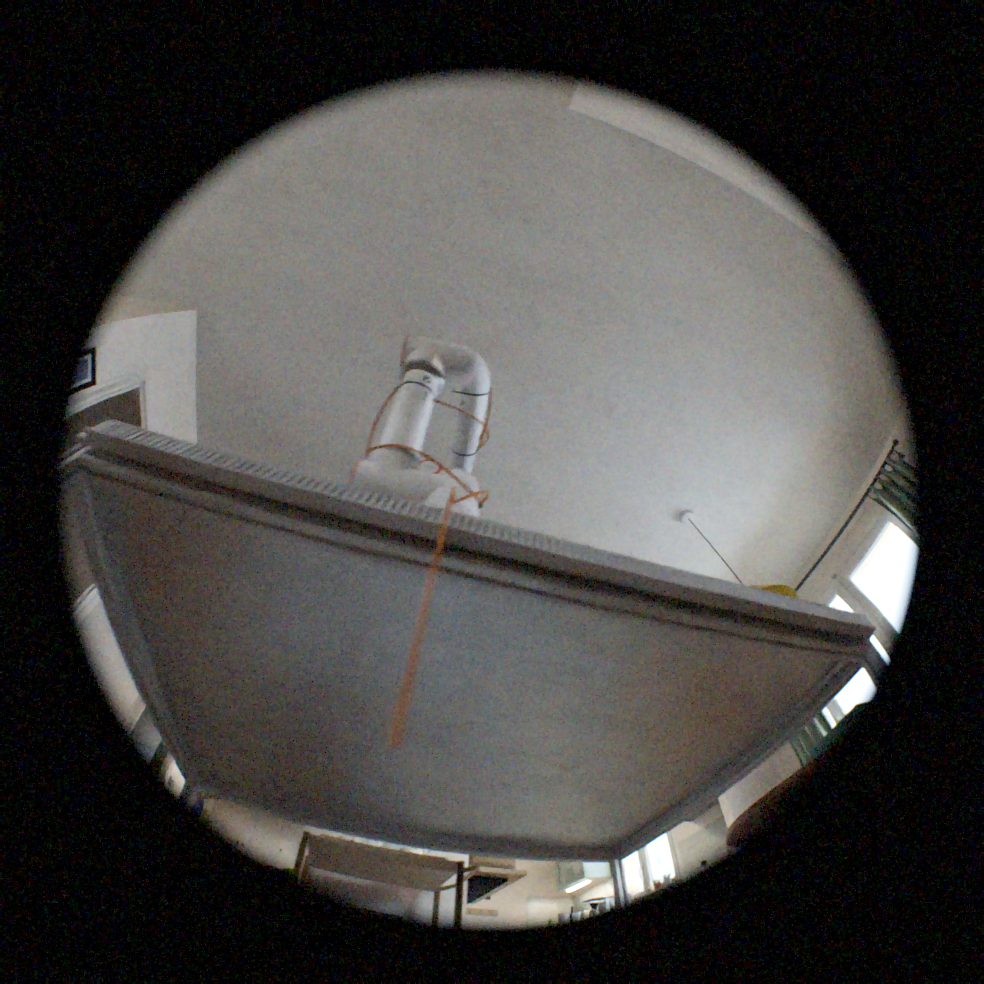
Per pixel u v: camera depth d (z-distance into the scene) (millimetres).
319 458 2309
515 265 1801
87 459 465
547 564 552
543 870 4008
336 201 1664
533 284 1840
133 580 622
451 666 692
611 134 1501
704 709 754
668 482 2334
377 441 2250
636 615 574
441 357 943
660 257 1756
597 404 2118
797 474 2282
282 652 691
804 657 680
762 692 731
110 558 581
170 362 1824
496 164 1589
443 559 527
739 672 696
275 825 3604
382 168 1597
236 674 734
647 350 1973
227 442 2267
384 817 1058
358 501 518
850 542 2298
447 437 2229
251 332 1958
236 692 766
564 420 2166
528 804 977
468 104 1456
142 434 500
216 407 2160
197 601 637
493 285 1847
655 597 588
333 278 1835
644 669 688
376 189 1642
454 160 1582
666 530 2500
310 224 1712
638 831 1101
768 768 2241
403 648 672
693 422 2150
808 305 1807
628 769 877
